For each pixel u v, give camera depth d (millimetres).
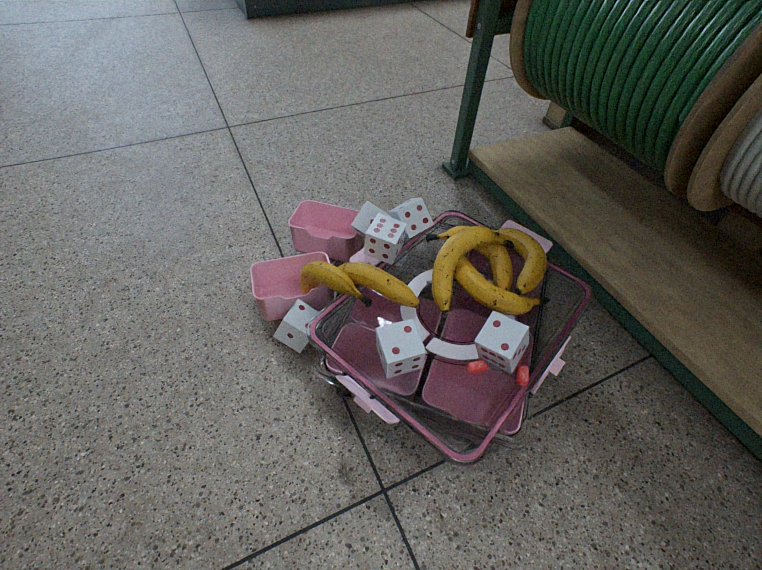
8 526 493
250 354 659
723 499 546
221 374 634
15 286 728
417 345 518
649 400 635
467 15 1825
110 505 510
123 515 503
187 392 612
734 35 474
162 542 487
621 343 703
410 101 1255
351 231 844
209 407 598
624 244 768
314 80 1324
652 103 559
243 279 761
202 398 607
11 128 1062
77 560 473
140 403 597
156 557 477
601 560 494
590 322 730
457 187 975
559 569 486
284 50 1477
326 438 577
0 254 776
